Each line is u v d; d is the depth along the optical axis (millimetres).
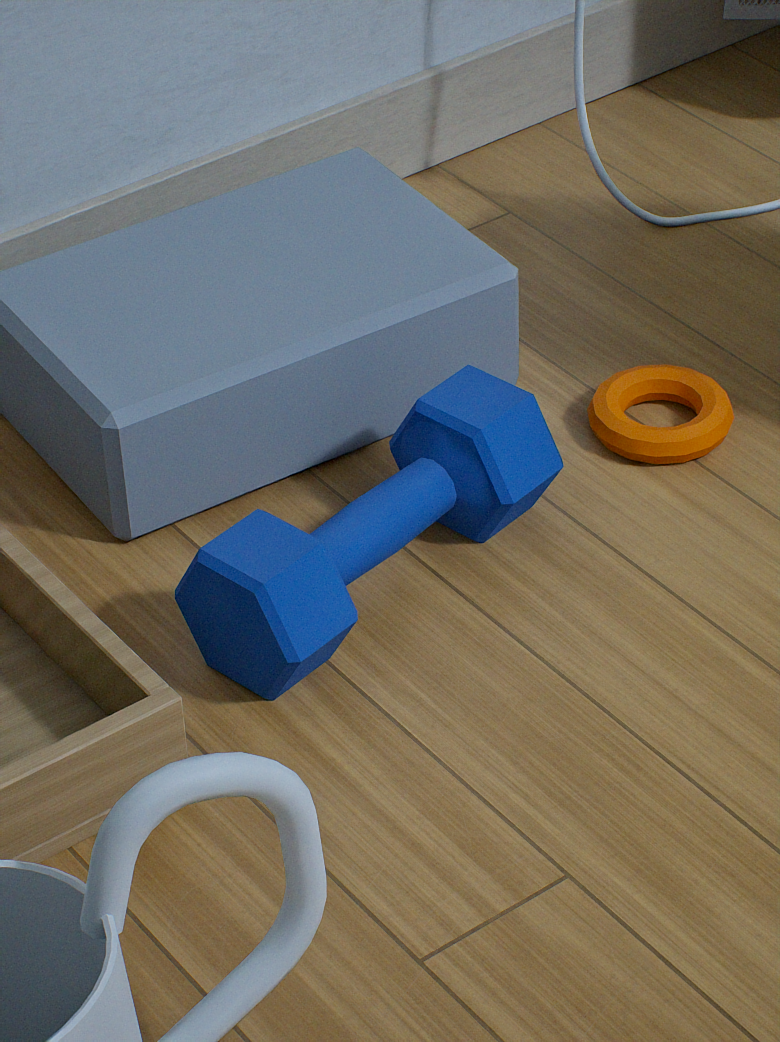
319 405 1250
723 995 1001
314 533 1162
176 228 1313
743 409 1302
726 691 1137
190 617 1149
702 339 1351
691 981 1007
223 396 1214
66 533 1242
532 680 1147
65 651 1136
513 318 1291
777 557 1209
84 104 1338
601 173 1423
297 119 1427
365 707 1137
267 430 1240
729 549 1215
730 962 1014
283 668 1117
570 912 1037
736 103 1545
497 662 1158
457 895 1047
